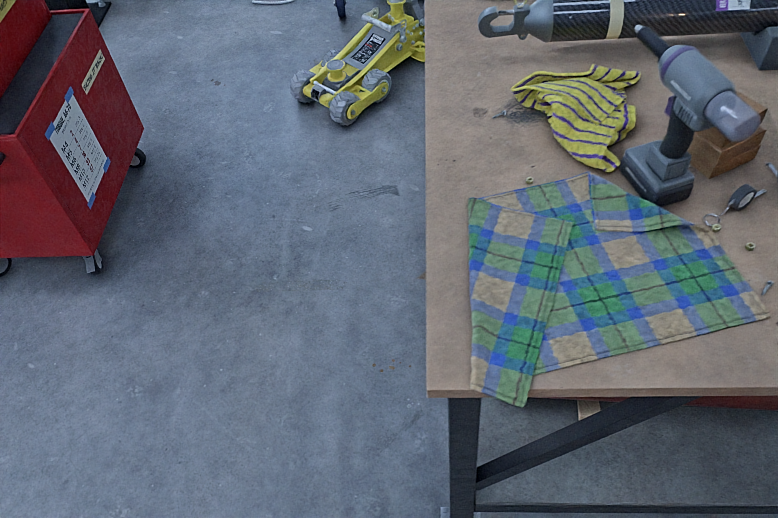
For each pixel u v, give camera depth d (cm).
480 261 104.9
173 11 340.2
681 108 96.8
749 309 96.8
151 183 260.4
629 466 138.6
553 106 118.9
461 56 141.5
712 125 95.6
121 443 192.2
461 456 117.7
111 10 345.5
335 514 174.8
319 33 317.3
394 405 193.1
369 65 274.3
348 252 230.7
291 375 201.9
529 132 124.9
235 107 286.5
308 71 277.5
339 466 182.9
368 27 284.7
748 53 134.7
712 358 92.8
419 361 201.6
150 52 318.2
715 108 91.4
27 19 208.4
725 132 107.1
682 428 142.8
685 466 137.7
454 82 136.1
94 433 194.8
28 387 206.4
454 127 127.4
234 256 233.5
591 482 137.1
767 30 127.2
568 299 100.3
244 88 294.5
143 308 222.2
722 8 126.1
